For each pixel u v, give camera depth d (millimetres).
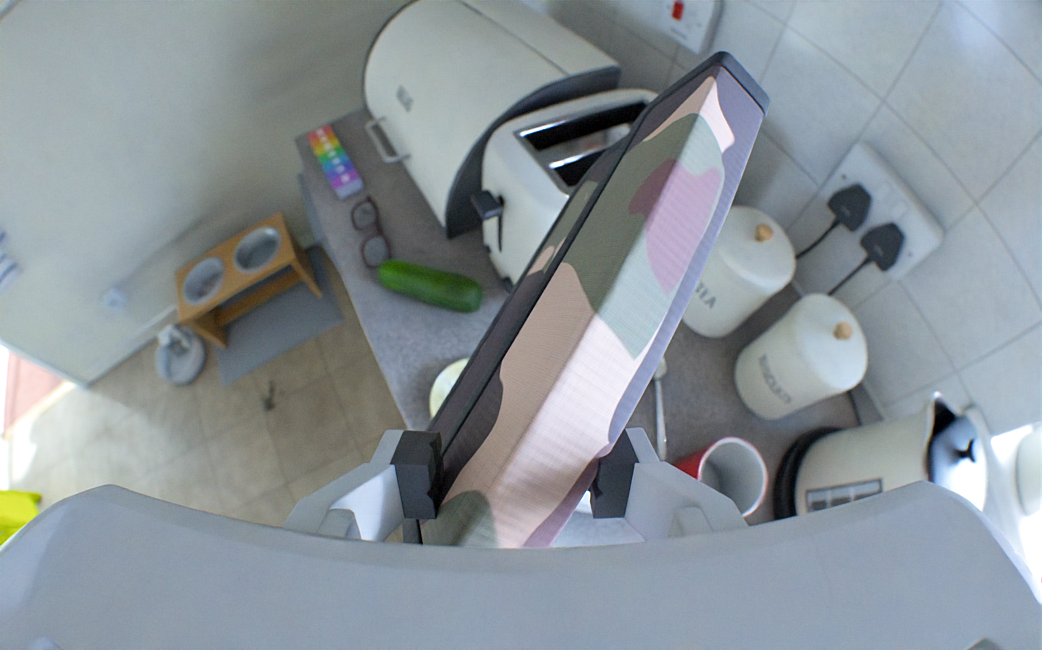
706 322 472
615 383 91
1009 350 217
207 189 1204
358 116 710
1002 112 149
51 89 579
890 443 265
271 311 1567
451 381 469
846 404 445
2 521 755
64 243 933
